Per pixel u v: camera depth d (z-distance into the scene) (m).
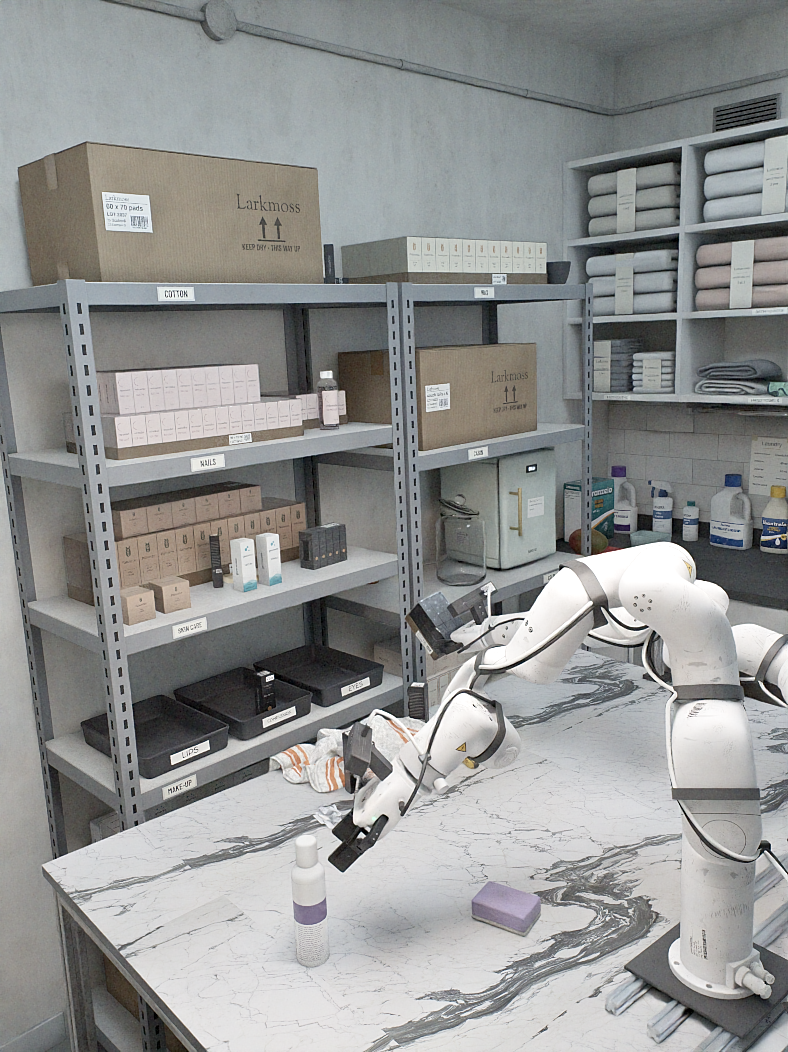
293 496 2.670
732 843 1.142
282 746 2.205
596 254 3.535
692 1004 1.243
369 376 2.578
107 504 1.809
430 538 3.106
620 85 3.495
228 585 2.219
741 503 3.371
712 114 3.267
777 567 3.087
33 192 1.947
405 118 2.795
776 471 3.314
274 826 1.777
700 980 1.272
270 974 1.371
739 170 2.958
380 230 2.780
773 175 2.857
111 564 1.831
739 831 1.137
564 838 1.694
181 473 1.919
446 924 1.466
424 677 2.531
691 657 1.185
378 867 1.627
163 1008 1.333
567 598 1.244
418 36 2.792
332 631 2.843
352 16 2.610
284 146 2.502
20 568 2.103
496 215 3.138
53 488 2.166
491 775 1.940
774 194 2.864
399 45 2.744
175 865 1.663
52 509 2.170
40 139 2.051
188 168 1.895
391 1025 1.262
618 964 1.362
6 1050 2.253
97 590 1.837
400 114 2.779
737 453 3.407
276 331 2.557
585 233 3.469
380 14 2.679
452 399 2.555
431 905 1.515
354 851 1.317
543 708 2.265
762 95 3.137
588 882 1.560
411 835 1.725
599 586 1.244
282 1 2.444
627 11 2.994
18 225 2.039
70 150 1.795
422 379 2.455
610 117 3.523
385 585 2.801
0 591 2.109
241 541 2.139
